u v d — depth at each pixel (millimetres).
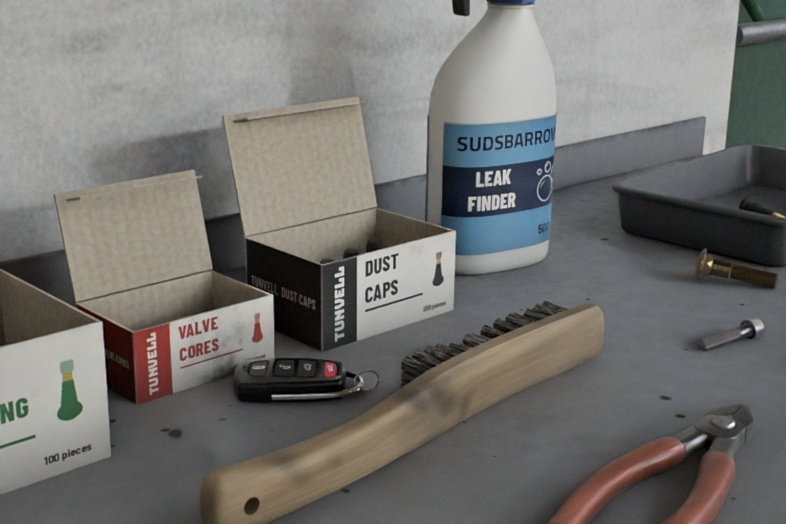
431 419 560
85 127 733
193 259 686
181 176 683
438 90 795
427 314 737
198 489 522
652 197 891
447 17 931
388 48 895
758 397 627
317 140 756
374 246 748
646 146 1146
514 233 823
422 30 916
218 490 466
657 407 613
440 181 806
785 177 1058
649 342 702
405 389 553
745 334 704
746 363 672
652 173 960
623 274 828
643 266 847
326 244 763
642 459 530
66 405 528
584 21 1052
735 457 559
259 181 724
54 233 735
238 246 825
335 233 766
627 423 594
